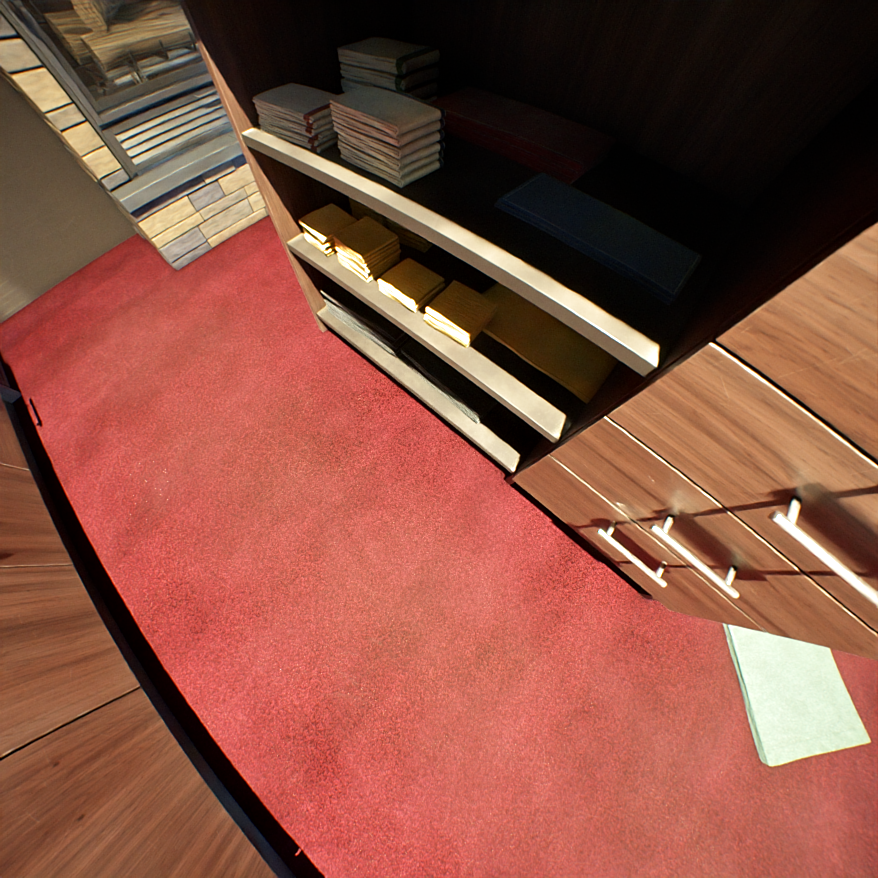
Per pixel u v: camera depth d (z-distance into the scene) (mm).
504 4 454
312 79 523
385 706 668
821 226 170
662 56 386
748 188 429
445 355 607
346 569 785
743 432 260
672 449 340
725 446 285
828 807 573
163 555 784
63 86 689
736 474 296
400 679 691
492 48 520
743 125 381
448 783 609
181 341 1066
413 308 634
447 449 919
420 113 360
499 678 694
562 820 578
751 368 223
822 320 166
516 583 778
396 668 700
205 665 687
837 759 606
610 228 383
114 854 351
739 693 669
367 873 538
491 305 601
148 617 722
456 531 828
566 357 608
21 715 386
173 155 992
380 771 616
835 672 662
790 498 264
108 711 490
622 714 660
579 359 607
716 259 384
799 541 245
